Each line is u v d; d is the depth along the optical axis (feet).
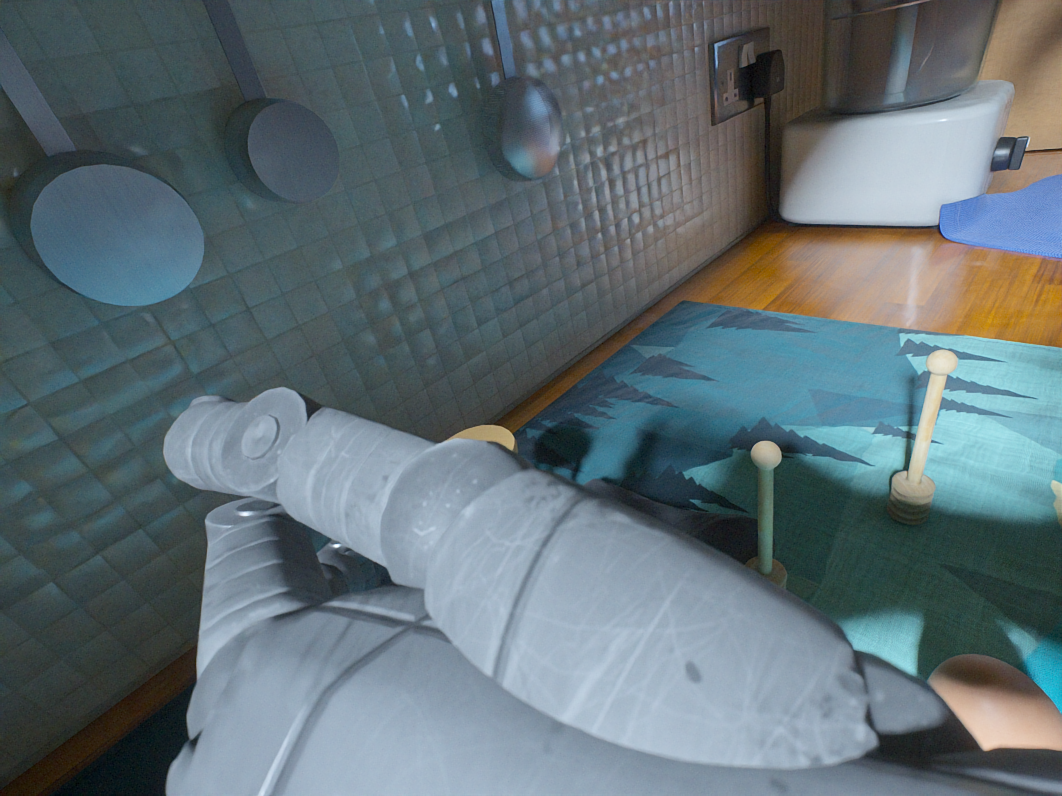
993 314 1.495
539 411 1.610
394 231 1.243
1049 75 2.422
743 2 2.044
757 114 2.330
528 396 1.694
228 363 1.057
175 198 0.822
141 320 0.940
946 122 1.840
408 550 0.188
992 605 0.821
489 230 1.439
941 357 0.801
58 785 0.930
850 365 1.440
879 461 1.121
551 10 1.411
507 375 1.619
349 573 0.398
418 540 0.188
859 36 2.815
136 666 1.070
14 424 0.854
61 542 0.934
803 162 2.206
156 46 0.868
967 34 2.534
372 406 1.312
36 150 0.799
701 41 1.913
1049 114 2.485
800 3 2.366
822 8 2.531
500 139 1.263
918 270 1.820
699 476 1.208
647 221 1.941
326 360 1.200
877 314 1.637
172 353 0.985
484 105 1.335
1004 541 0.906
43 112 0.758
